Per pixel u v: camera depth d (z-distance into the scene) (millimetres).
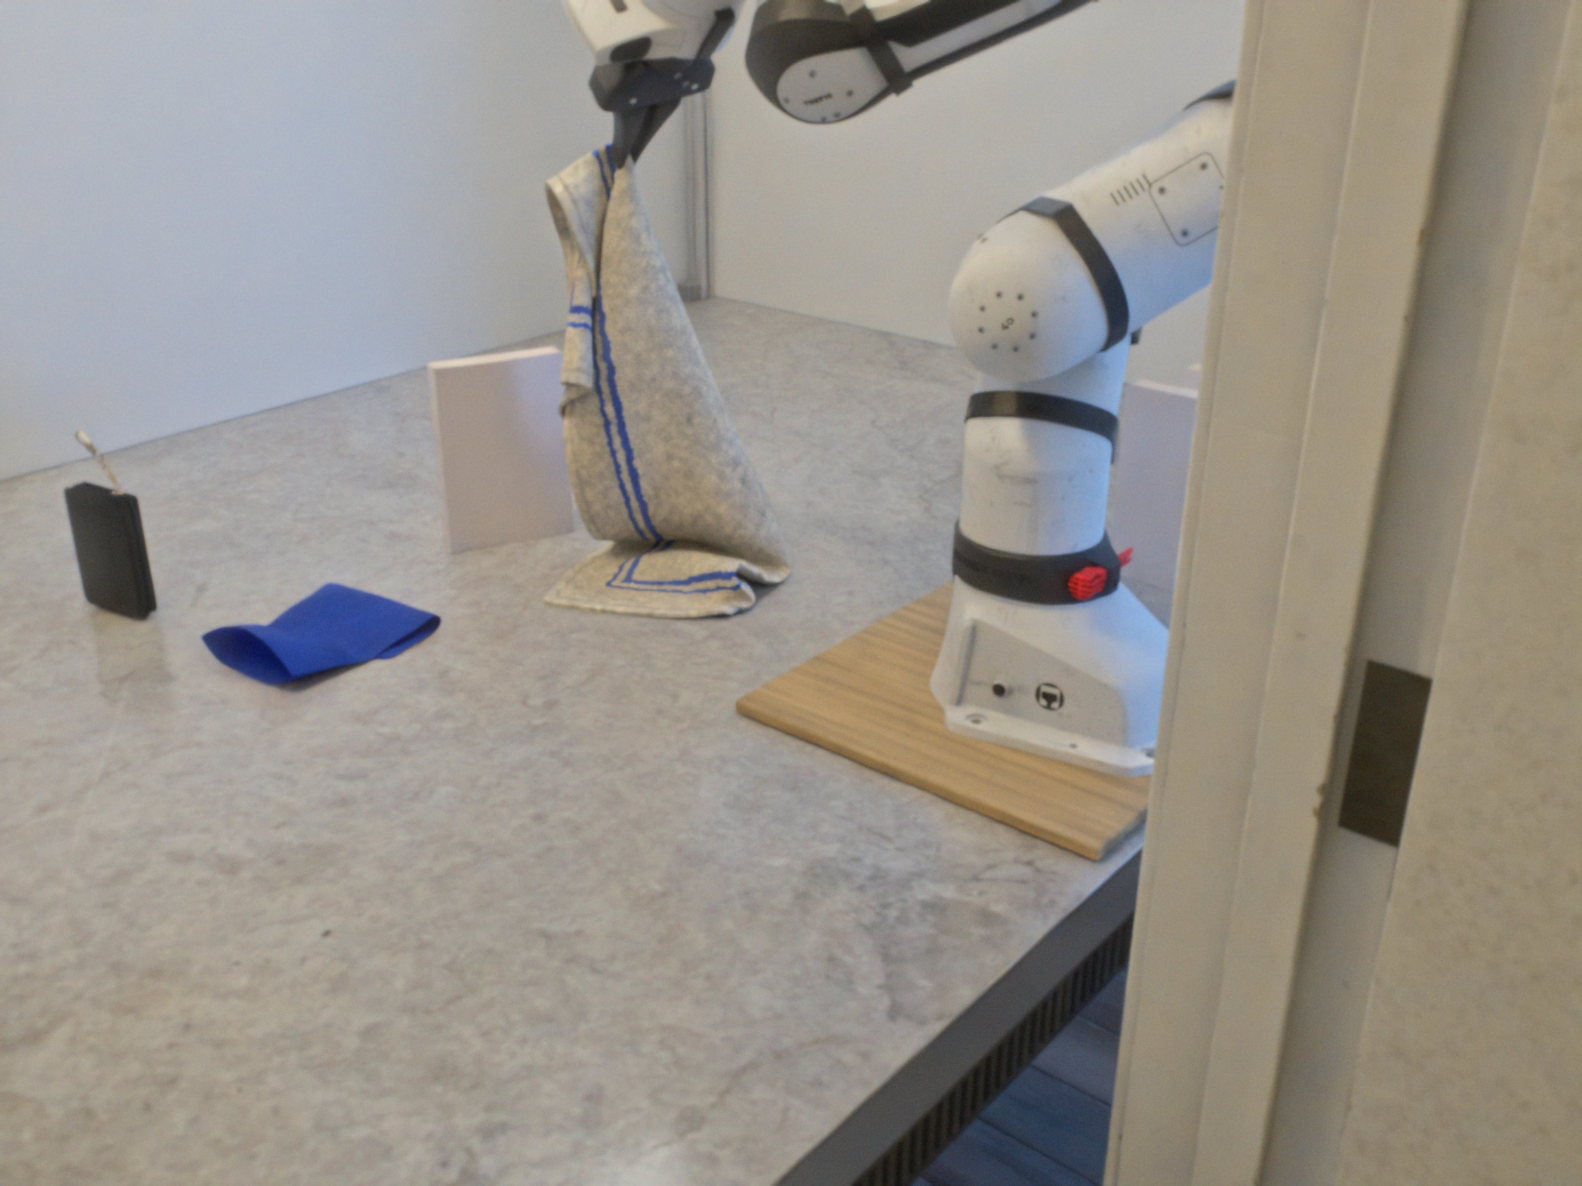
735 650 1338
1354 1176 736
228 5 1760
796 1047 882
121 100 1695
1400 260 626
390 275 2030
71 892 1014
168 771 1152
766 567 1479
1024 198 2076
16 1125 824
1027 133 2042
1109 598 1168
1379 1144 720
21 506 1637
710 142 2387
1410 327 639
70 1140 814
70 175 1674
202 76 1759
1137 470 1441
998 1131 1943
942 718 1207
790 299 2392
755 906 1003
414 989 926
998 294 1002
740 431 1875
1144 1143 884
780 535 1465
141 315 1779
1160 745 796
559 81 2163
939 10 994
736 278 2450
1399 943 681
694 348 1386
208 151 1788
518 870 1038
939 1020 903
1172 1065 852
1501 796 626
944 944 968
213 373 1869
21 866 1040
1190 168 1001
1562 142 540
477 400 1481
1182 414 1393
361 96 1925
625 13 1108
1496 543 598
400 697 1258
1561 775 606
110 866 1040
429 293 2087
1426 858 659
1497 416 584
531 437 1521
